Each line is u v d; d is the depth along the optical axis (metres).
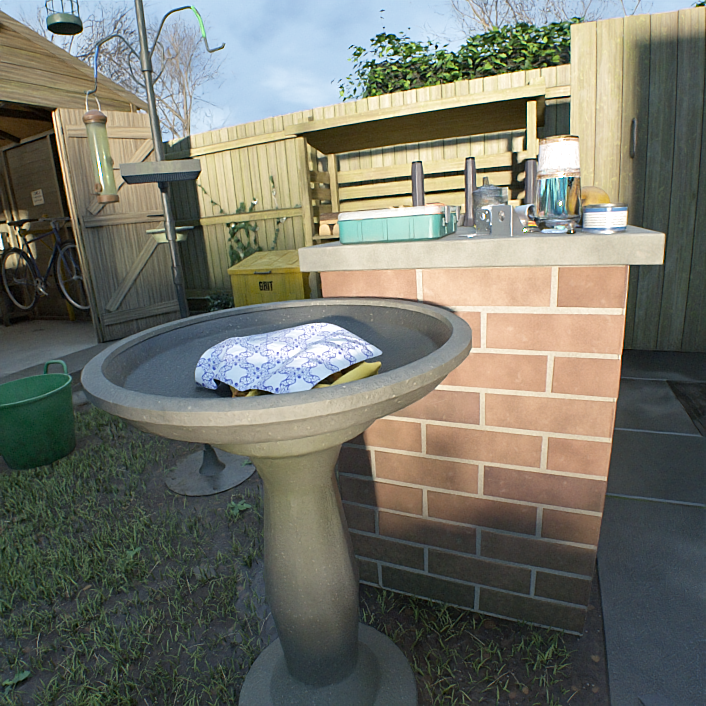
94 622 0.986
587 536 0.796
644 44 1.955
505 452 0.817
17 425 1.637
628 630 0.857
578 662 0.808
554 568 0.842
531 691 0.766
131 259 3.808
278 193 4.122
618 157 2.140
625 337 2.359
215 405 0.357
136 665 0.875
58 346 3.801
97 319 3.721
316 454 0.557
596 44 2.044
